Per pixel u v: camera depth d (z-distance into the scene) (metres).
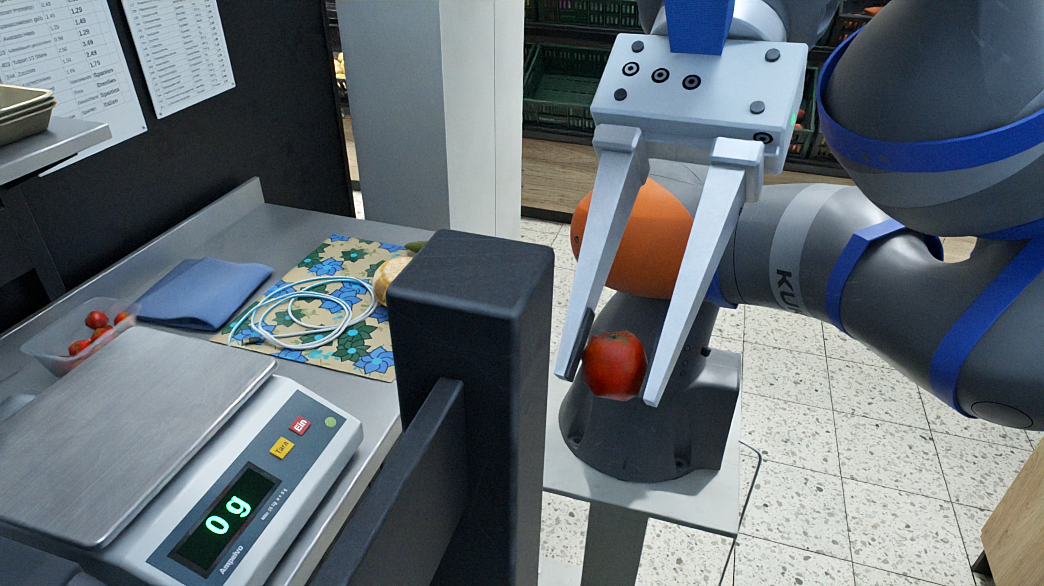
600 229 0.284
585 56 3.021
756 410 2.190
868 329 0.555
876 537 1.785
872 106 0.382
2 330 0.953
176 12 1.136
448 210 1.777
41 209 0.976
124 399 0.739
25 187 0.947
